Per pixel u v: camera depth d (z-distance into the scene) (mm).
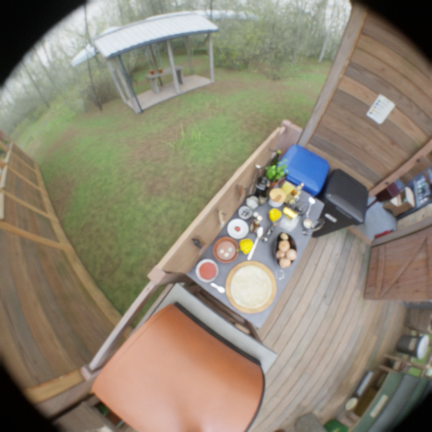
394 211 1993
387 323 1399
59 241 1633
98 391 359
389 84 500
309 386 1202
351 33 380
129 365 433
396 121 657
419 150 634
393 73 414
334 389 1136
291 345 1430
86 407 470
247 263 913
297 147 1371
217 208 680
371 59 452
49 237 1464
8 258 618
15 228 892
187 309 860
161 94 4391
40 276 903
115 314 1466
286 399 1155
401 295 1022
